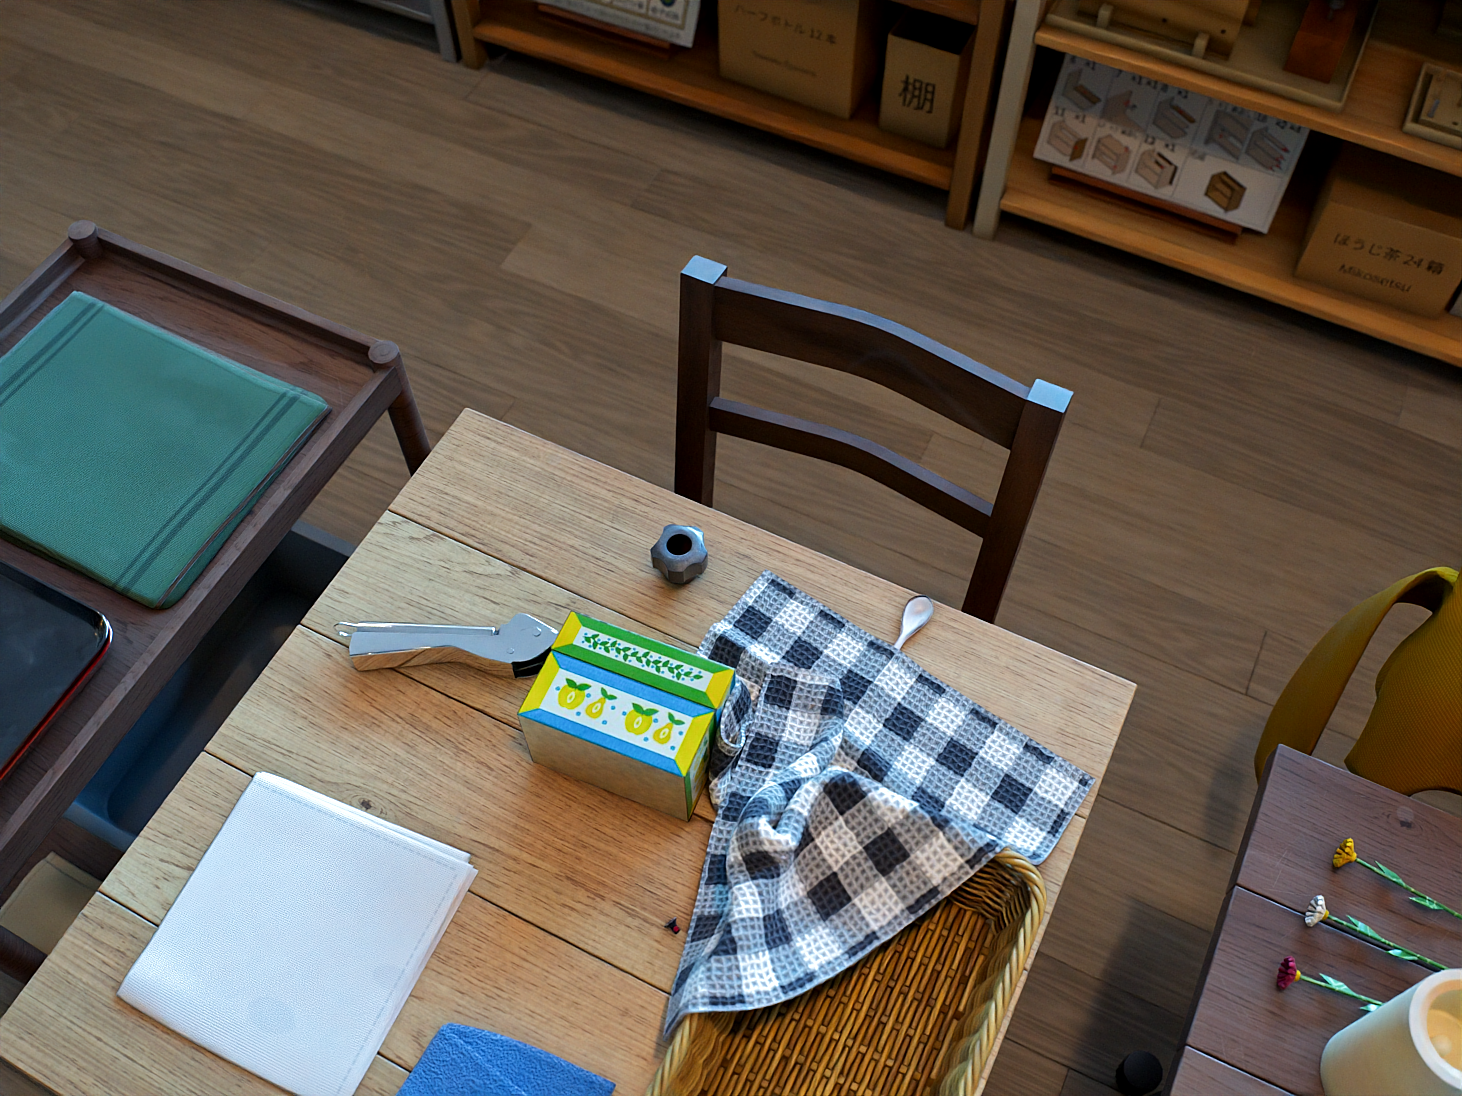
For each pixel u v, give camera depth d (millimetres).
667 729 974
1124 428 2143
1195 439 2129
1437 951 968
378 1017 942
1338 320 2148
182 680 1733
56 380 1276
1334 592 1973
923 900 913
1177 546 2018
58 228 2405
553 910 990
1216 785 1807
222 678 1758
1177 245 2226
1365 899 991
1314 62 1912
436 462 1216
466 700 1085
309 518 2053
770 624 1120
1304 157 2347
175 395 1264
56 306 1338
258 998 951
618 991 958
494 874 1006
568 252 2359
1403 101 1917
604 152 2503
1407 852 1010
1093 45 1983
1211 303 2290
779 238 2376
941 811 1028
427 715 1078
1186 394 2181
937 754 1055
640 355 2228
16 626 1121
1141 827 1776
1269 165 2164
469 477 1206
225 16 2744
